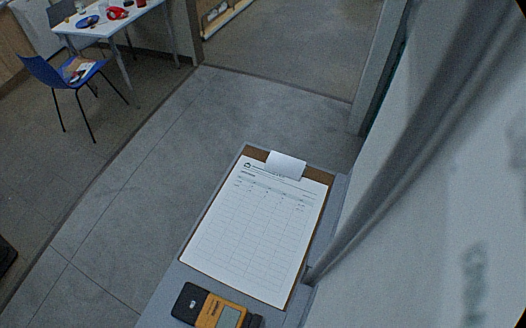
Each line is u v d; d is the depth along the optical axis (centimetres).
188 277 46.4
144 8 169.5
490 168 7.5
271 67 241.4
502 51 8.5
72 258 136.3
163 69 245.1
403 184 18.3
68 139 193.9
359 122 178.5
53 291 123.7
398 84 31.9
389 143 27.7
